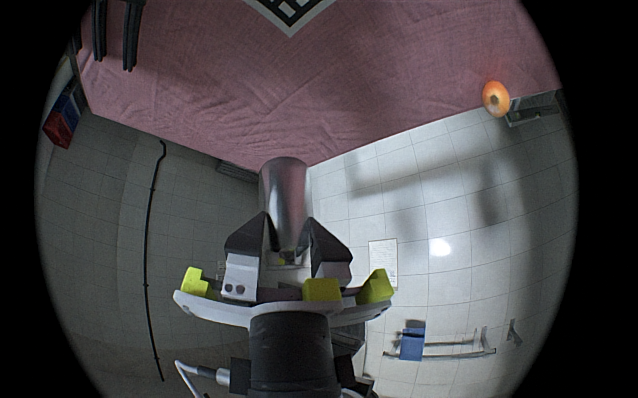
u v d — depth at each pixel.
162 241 1.205
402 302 0.842
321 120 0.322
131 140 1.016
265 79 0.224
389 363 0.740
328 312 0.082
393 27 0.131
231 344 1.452
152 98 0.196
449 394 0.315
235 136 0.360
